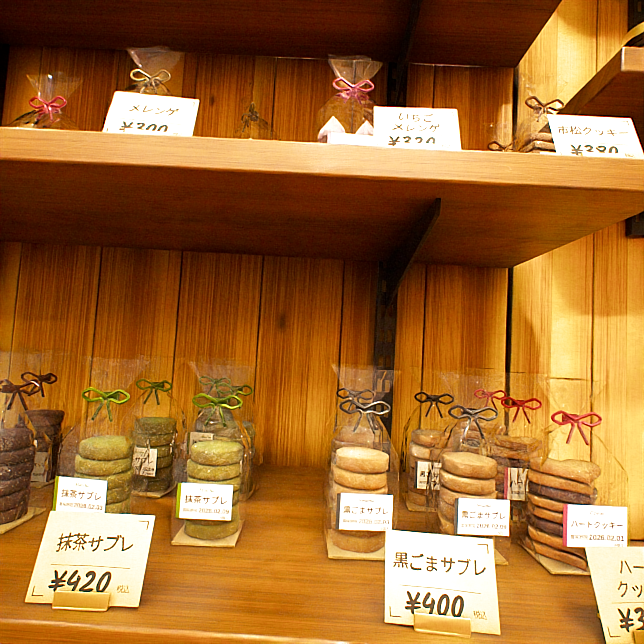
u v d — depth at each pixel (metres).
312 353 0.557
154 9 0.499
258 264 0.566
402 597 0.238
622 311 0.556
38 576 0.239
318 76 0.582
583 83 0.577
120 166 0.290
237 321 0.561
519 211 0.333
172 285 0.565
